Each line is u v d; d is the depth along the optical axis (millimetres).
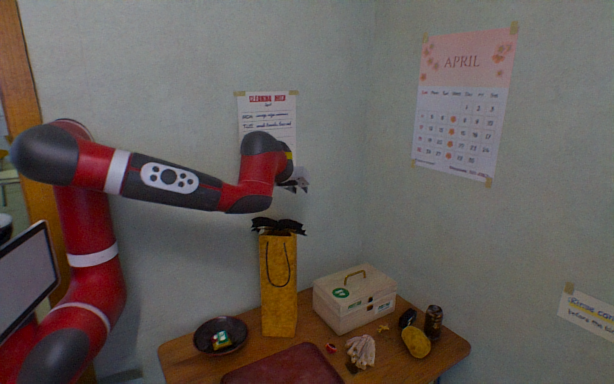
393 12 1197
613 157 756
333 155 1323
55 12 779
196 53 963
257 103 1097
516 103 907
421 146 1181
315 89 1206
